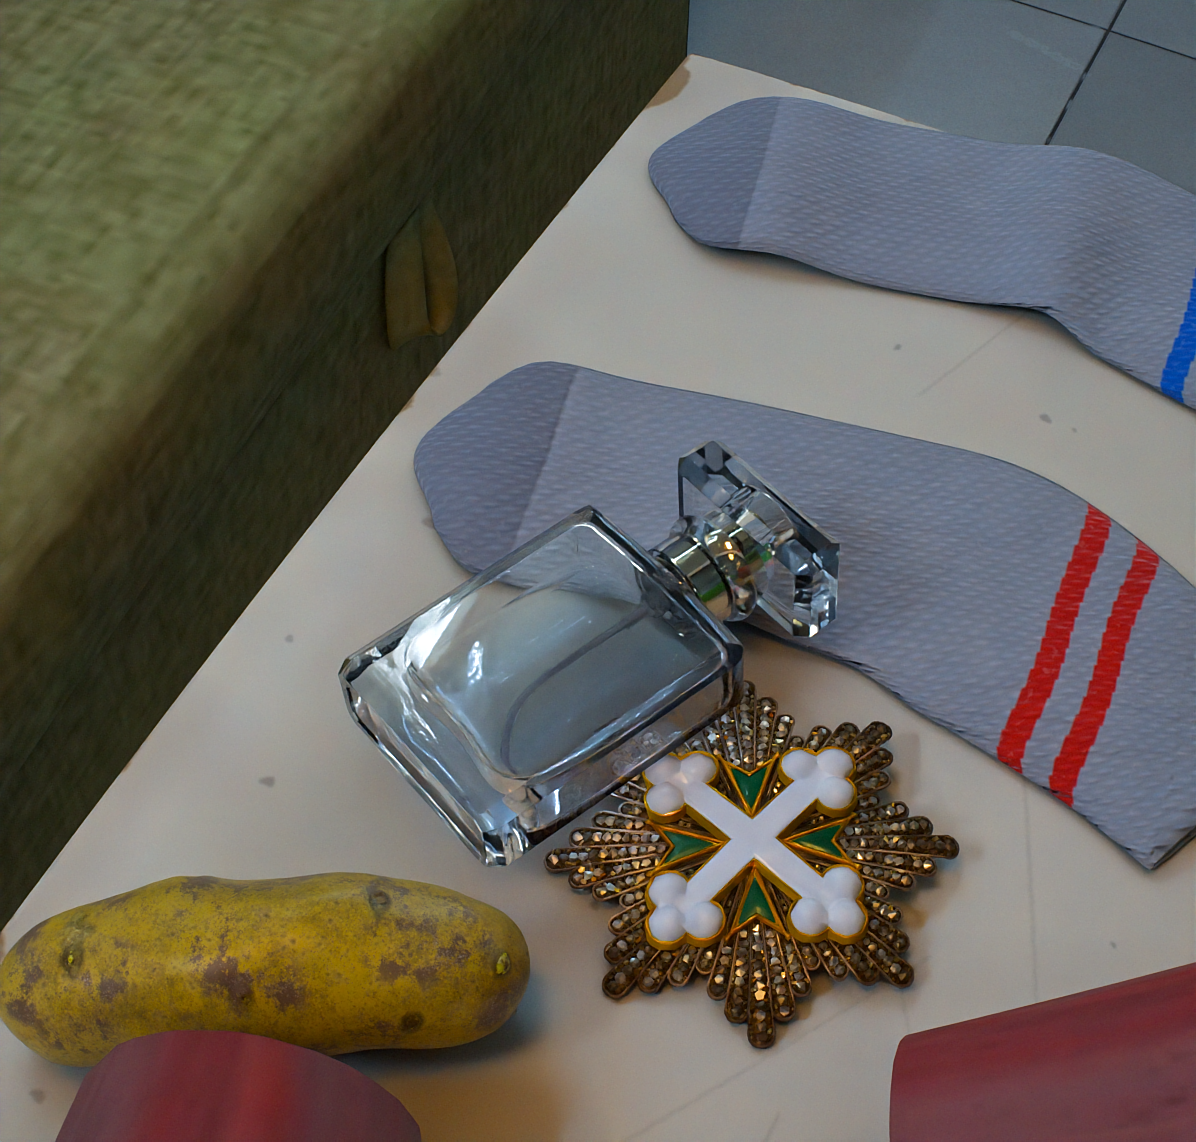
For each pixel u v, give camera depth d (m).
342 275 1.149
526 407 0.490
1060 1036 0.321
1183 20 1.951
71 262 1.016
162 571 1.081
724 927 0.399
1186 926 0.410
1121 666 0.446
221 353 1.036
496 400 0.492
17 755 0.955
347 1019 0.358
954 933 0.409
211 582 1.146
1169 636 0.450
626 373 0.510
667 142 0.563
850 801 0.413
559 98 1.457
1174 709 0.439
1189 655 0.447
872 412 0.503
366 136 1.129
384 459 0.490
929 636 0.452
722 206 0.539
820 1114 0.383
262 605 0.460
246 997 0.354
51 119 1.090
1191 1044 0.307
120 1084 0.322
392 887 0.371
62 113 1.093
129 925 0.361
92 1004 0.358
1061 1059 0.316
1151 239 0.540
